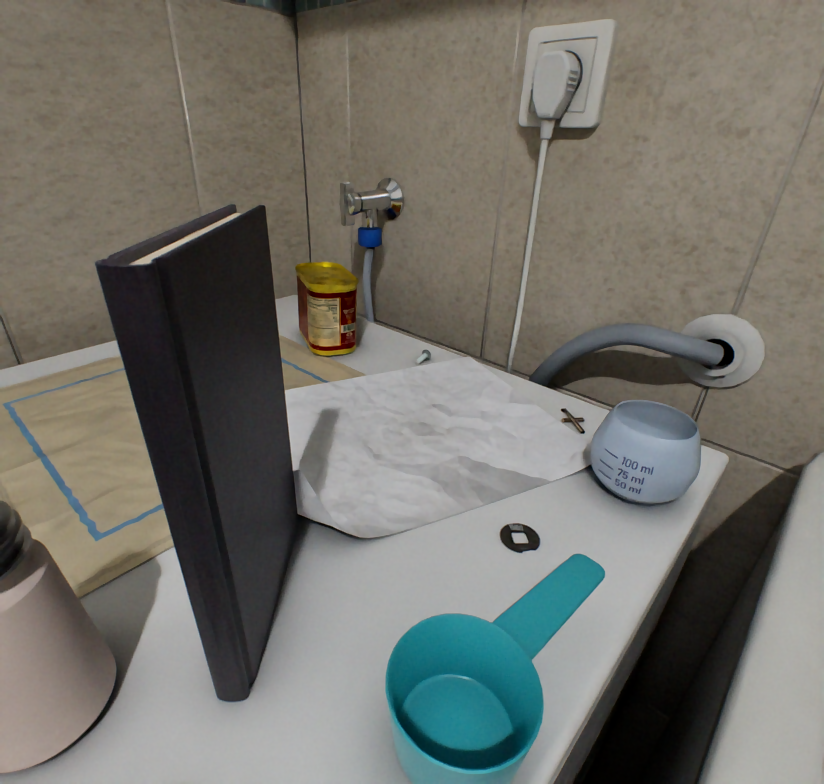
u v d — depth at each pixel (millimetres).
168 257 133
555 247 520
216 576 181
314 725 213
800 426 423
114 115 553
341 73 641
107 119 549
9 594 171
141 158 587
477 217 573
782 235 388
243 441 201
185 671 233
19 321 555
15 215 520
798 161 366
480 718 215
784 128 366
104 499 336
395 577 283
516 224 542
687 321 457
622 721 691
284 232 767
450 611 264
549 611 222
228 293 179
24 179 515
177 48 574
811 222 373
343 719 215
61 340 592
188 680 229
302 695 224
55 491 342
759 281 408
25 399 453
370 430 417
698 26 379
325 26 633
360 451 390
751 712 216
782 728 211
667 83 405
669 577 340
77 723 200
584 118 448
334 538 309
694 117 401
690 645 573
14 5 465
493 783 173
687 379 474
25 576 177
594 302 512
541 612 221
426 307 678
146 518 321
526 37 468
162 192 618
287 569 287
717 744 208
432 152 585
